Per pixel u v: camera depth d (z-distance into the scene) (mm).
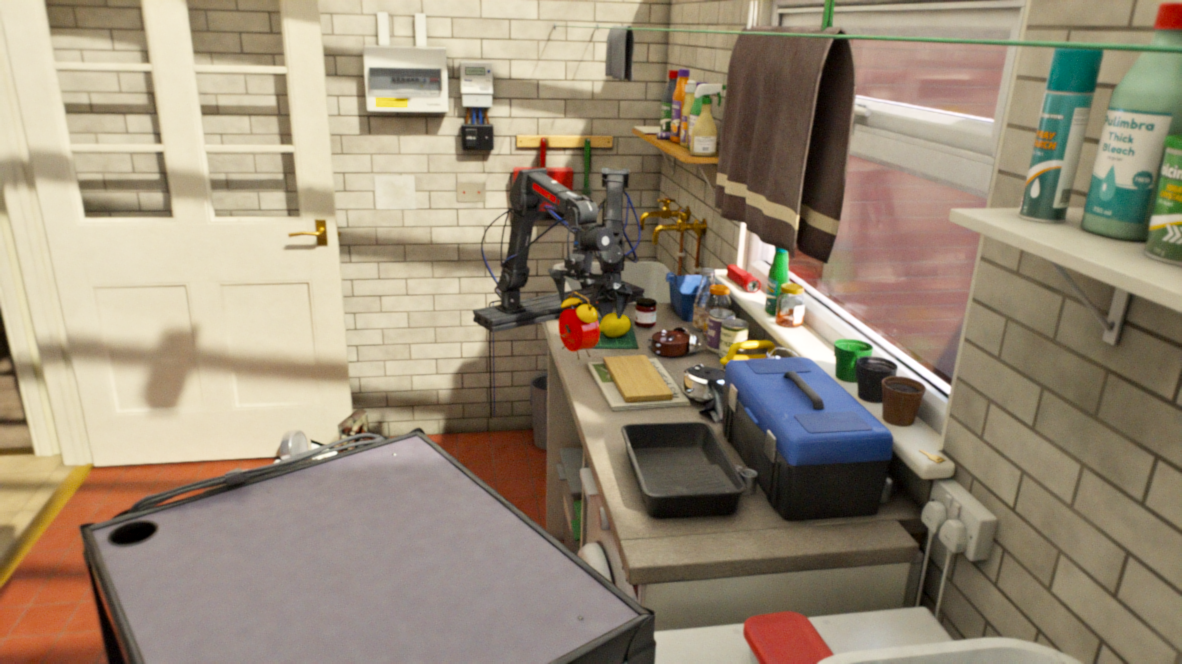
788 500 1563
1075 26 1208
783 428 1565
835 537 1537
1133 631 1140
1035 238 996
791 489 1552
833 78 1371
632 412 2012
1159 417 1086
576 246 2215
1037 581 1326
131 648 1010
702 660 1312
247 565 1177
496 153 3432
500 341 3725
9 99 2967
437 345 3682
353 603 1108
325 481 1397
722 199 1797
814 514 1584
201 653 1013
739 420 1796
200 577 1149
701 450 1833
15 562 2852
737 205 1691
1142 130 954
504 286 2516
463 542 1245
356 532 1261
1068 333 1242
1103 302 1173
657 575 1448
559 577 1173
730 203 1699
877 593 1550
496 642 1046
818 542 1521
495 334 3710
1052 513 1288
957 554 1537
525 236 2442
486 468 3551
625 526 1552
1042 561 1313
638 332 2541
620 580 1729
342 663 1004
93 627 2567
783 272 2240
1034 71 1295
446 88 3230
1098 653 1204
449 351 3702
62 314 3261
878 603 1559
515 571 1183
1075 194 1219
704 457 1804
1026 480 1344
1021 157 1331
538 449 3723
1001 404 1399
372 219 3442
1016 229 1040
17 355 3384
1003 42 657
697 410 2033
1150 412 1100
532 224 2435
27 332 3371
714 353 2394
